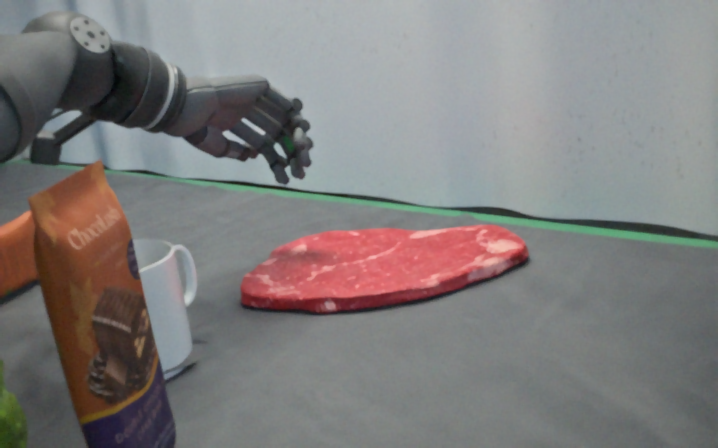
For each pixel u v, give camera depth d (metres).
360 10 0.929
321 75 0.997
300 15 0.986
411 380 0.546
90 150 1.434
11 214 1.139
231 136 1.158
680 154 0.749
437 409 0.507
